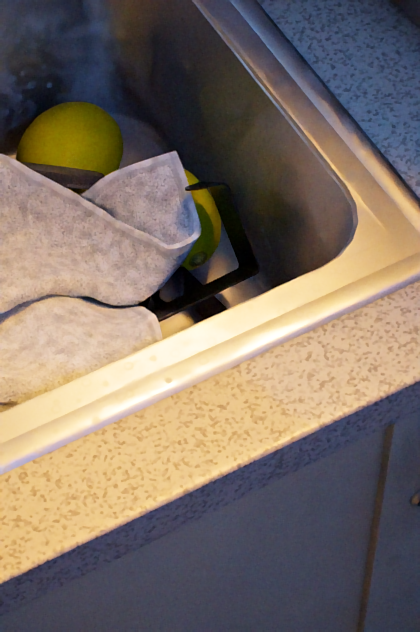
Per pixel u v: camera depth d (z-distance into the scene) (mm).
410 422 1187
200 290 1256
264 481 1054
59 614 1148
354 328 1083
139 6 1329
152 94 1385
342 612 1393
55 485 1017
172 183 1265
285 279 1287
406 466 1235
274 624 1341
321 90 1197
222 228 1349
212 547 1191
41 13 1314
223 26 1237
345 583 1354
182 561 1183
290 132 1190
